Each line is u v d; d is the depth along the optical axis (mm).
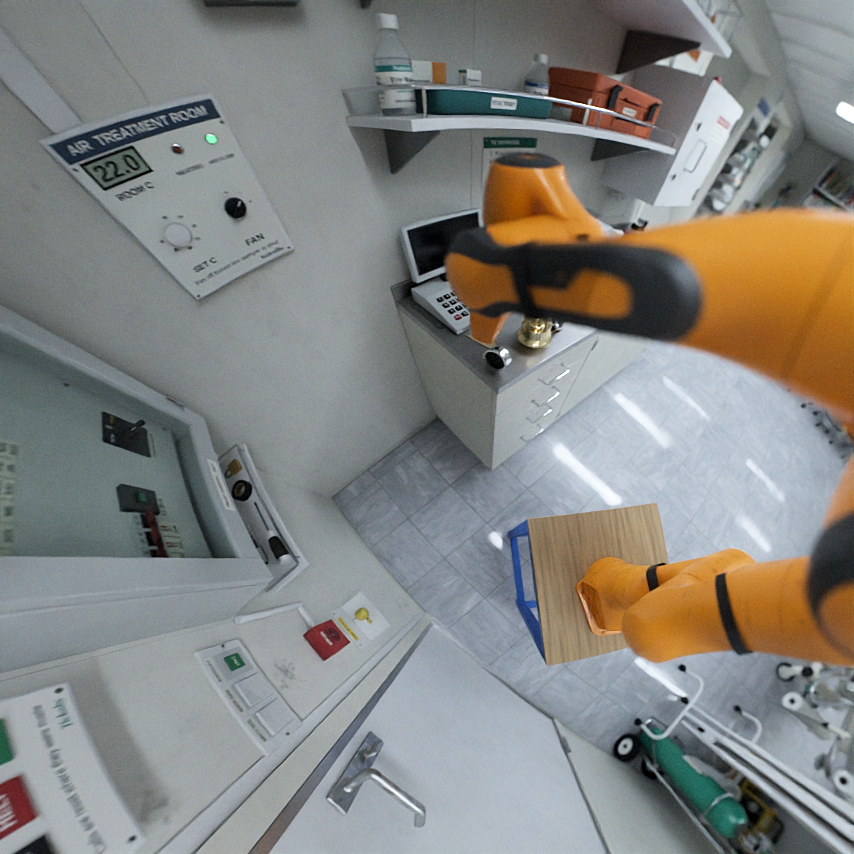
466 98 241
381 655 632
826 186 1428
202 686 191
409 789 284
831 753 574
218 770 129
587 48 300
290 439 840
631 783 791
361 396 991
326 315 614
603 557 674
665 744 885
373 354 873
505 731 700
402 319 820
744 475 1790
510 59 280
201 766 119
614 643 592
